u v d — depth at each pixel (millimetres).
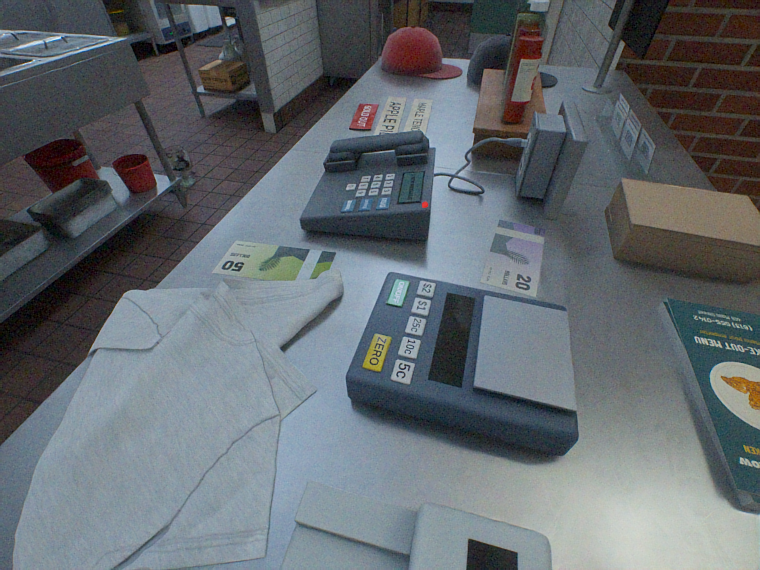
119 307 418
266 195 620
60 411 345
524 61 610
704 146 1255
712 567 263
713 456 318
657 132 817
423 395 310
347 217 513
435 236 541
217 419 333
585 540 274
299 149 746
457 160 715
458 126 835
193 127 3085
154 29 4584
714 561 266
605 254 513
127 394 324
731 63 1091
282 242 529
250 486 298
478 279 476
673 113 1212
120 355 380
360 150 599
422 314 372
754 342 388
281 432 332
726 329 400
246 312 425
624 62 1151
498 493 297
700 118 1203
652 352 396
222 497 292
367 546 238
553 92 1008
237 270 485
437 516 221
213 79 3018
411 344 345
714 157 1271
